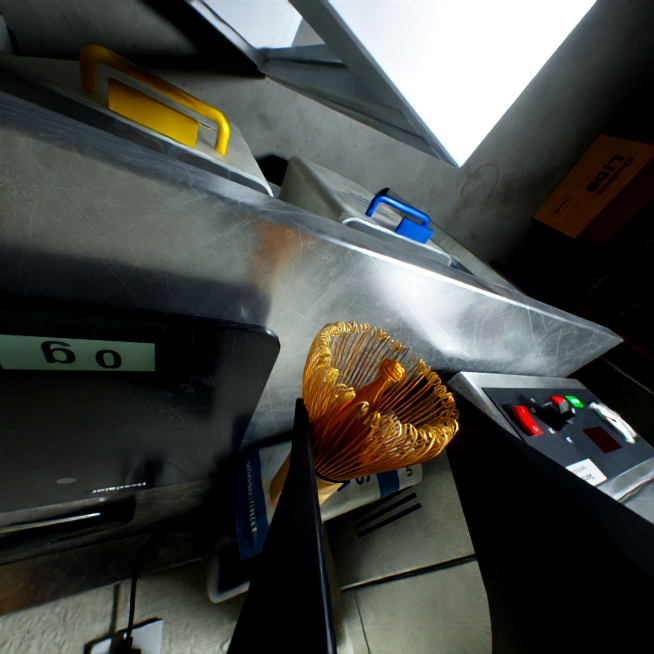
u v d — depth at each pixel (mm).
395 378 93
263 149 806
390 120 169
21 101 100
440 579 289
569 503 67
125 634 369
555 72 885
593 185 1118
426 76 118
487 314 258
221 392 183
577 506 66
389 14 101
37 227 107
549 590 72
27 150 91
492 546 90
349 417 104
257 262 147
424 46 111
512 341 320
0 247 109
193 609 420
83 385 143
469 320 256
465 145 145
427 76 118
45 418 152
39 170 96
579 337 376
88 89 288
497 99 133
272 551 54
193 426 205
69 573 382
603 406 411
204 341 145
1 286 119
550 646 73
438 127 135
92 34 571
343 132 834
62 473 199
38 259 115
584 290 1480
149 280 136
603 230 1273
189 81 661
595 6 788
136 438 194
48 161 95
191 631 403
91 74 282
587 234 1327
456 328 260
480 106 133
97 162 99
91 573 390
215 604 434
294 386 251
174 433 204
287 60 422
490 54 119
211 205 120
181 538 460
